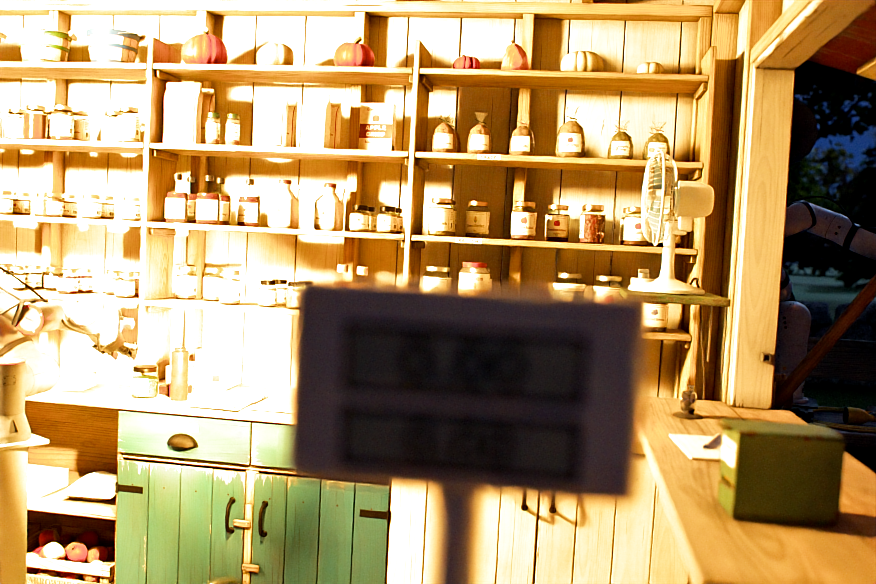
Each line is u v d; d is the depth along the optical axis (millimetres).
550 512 2564
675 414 2012
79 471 3277
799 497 1217
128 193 3295
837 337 2203
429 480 458
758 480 1220
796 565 1054
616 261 3035
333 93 3157
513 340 448
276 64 2930
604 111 3016
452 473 456
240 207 3062
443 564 466
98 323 2361
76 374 2878
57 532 3097
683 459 1587
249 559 2715
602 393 445
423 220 3130
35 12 3270
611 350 444
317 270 3198
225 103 3220
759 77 2128
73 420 3270
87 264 3335
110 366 3342
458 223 3112
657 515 2520
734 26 2826
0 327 2420
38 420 3292
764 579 1003
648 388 3040
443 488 459
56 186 3285
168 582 2762
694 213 2397
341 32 3141
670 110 2982
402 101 3120
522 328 448
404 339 455
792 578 1009
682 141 2981
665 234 2435
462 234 3112
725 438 1286
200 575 2744
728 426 1254
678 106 2978
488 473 454
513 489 454
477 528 470
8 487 2285
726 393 2263
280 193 2915
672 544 2517
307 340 462
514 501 2581
